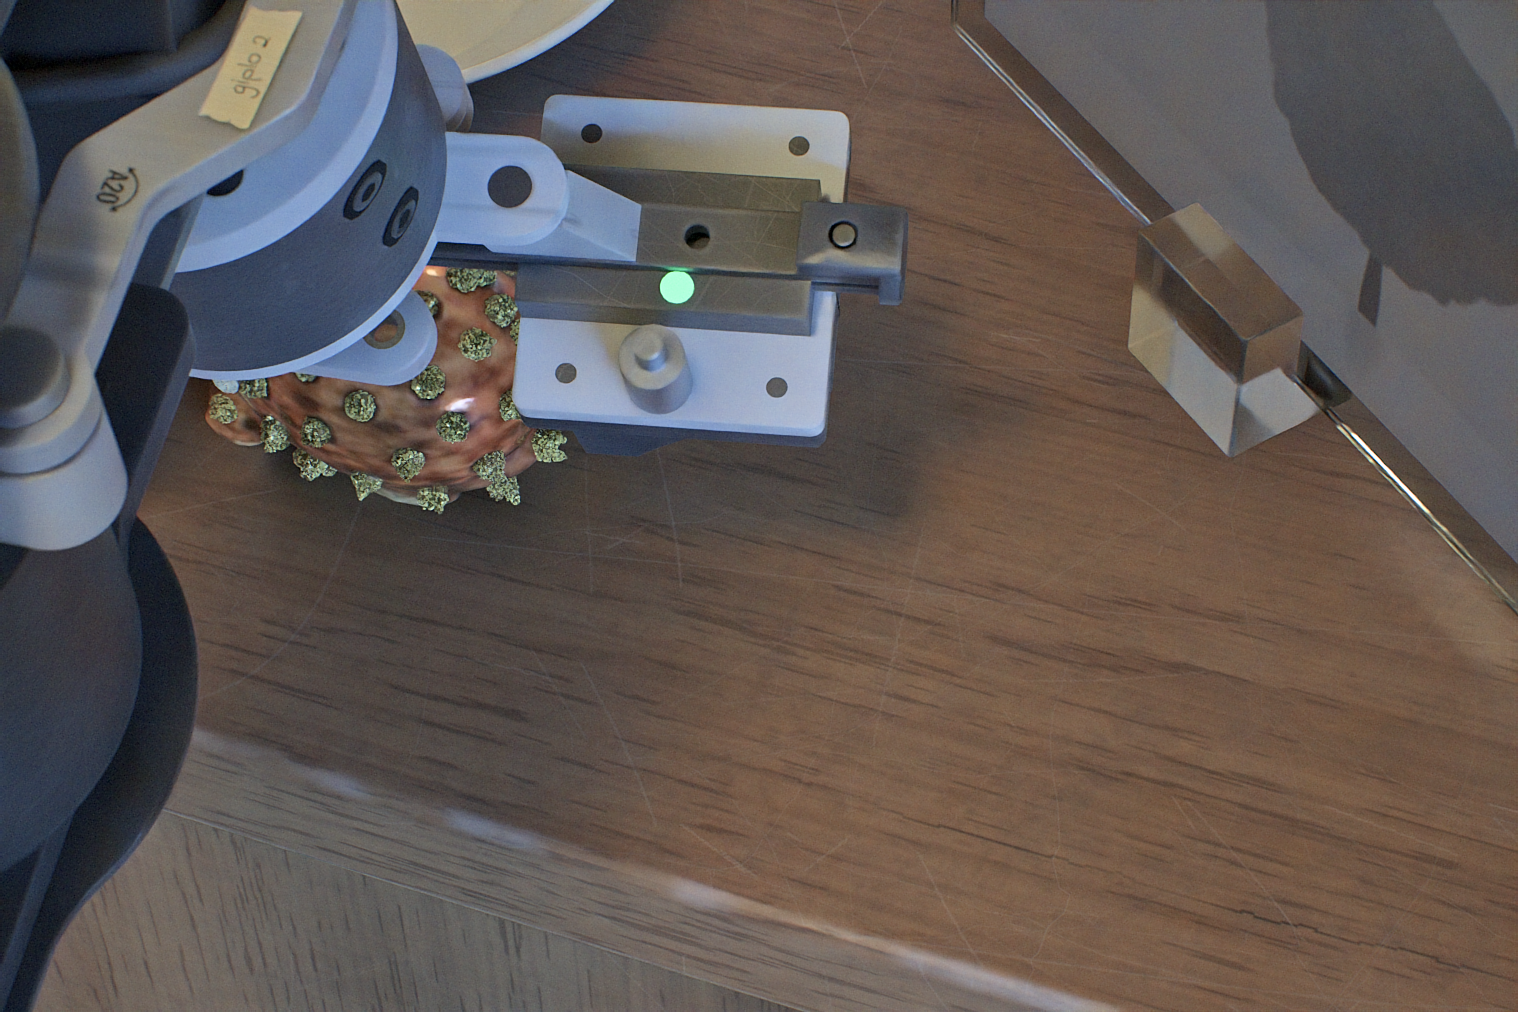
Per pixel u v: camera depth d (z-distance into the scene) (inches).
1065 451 22.60
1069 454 22.58
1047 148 24.38
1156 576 21.92
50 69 14.17
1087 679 21.41
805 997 20.85
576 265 19.09
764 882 20.52
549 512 22.36
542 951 23.01
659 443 21.69
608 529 22.26
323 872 23.30
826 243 18.73
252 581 22.05
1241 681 21.38
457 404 21.38
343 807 21.17
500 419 21.60
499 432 21.64
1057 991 20.00
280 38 13.02
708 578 21.99
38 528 12.59
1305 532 22.12
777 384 19.17
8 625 13.01
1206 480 22.41
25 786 13.77
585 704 21.38
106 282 12.49
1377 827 20.66
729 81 24.89
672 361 18.73
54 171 14.84
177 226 15.95
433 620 21.82
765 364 19.21
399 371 18.61
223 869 23.78
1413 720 21.15
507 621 21.81
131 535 15.12
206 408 23.00
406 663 21.61
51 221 12.64
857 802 20.87
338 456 21.83
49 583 13.20
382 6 16.65
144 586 14.98
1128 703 21.29
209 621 21.86
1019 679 21.43
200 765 21.43
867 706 21.32
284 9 13.12
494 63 23.59
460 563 22.11
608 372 19.25
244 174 16.49
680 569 22.04
